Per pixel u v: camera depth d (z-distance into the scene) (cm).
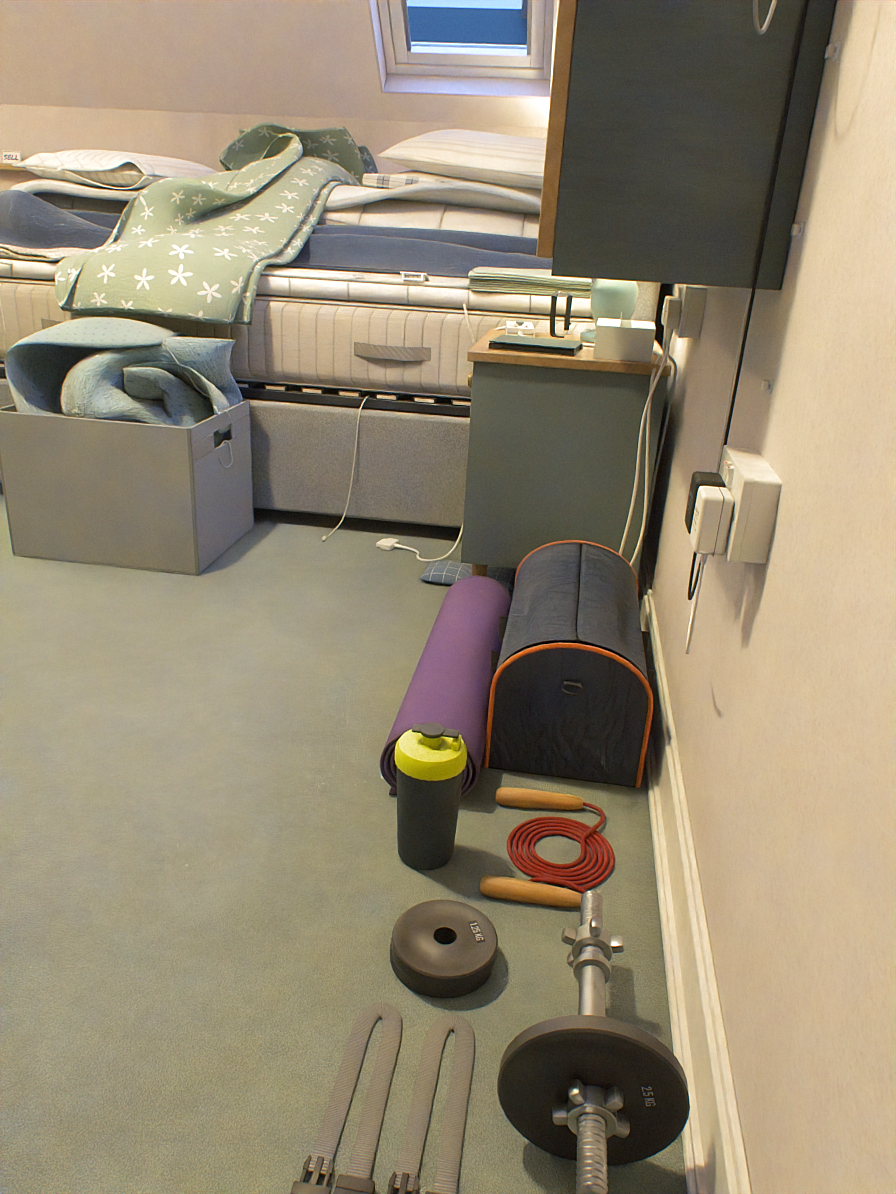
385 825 121.8
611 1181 77.7
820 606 66.8
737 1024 77.3
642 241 92.2
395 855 116.2
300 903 107.1
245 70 401.2
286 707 149.6
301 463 229.1
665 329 161.2
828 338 72.6
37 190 277.8
